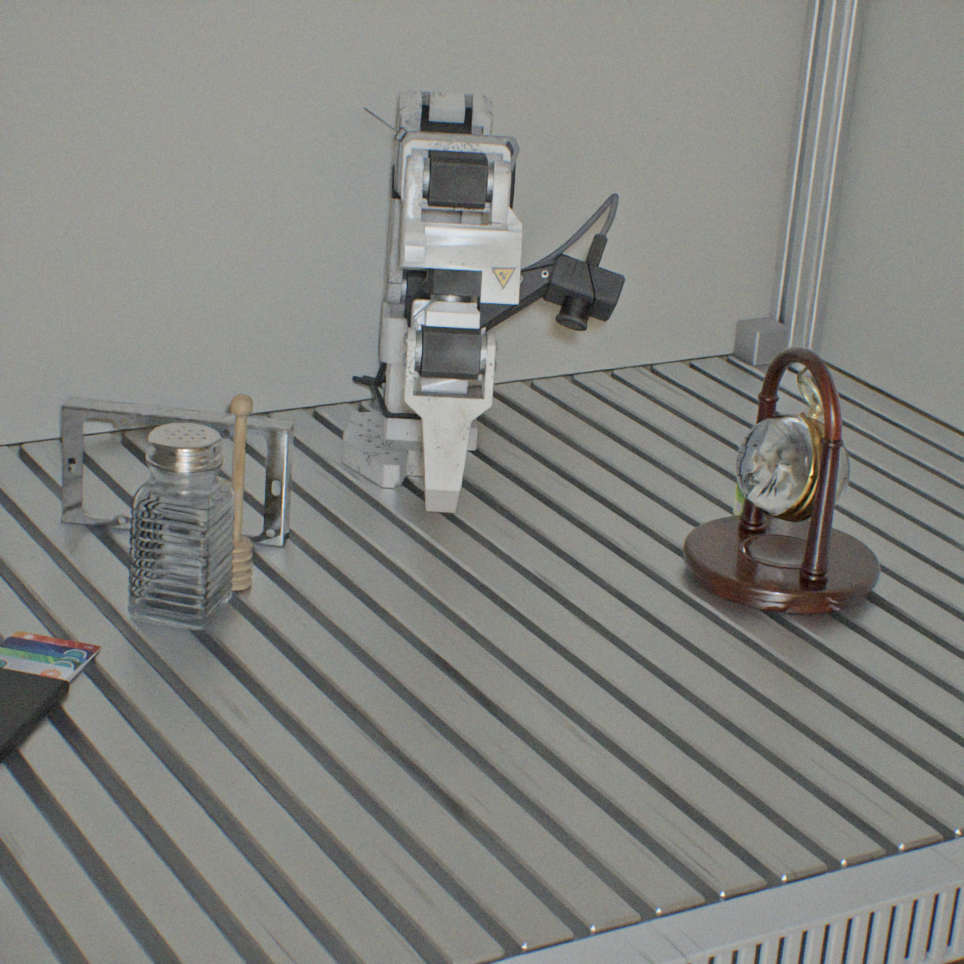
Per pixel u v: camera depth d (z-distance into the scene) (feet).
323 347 5.051
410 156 3.790
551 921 3.252
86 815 3.423
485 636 4.095
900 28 5.262
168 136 4.689
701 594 4.320
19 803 3.440
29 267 4.637
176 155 4.713
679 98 5.296
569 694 3.902
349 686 3.869
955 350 5.239
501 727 3.775
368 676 3.908
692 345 5.574
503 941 3.240
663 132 5.307
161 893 3.244
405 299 4.580
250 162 4.803
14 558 4.241
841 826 3.559
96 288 4.728
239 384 4.978
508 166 3.793
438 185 3.774
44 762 3.559
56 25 4.487
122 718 3.707
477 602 4.214
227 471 4.711
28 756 3.572
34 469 4.707
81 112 4.576
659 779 3.665
